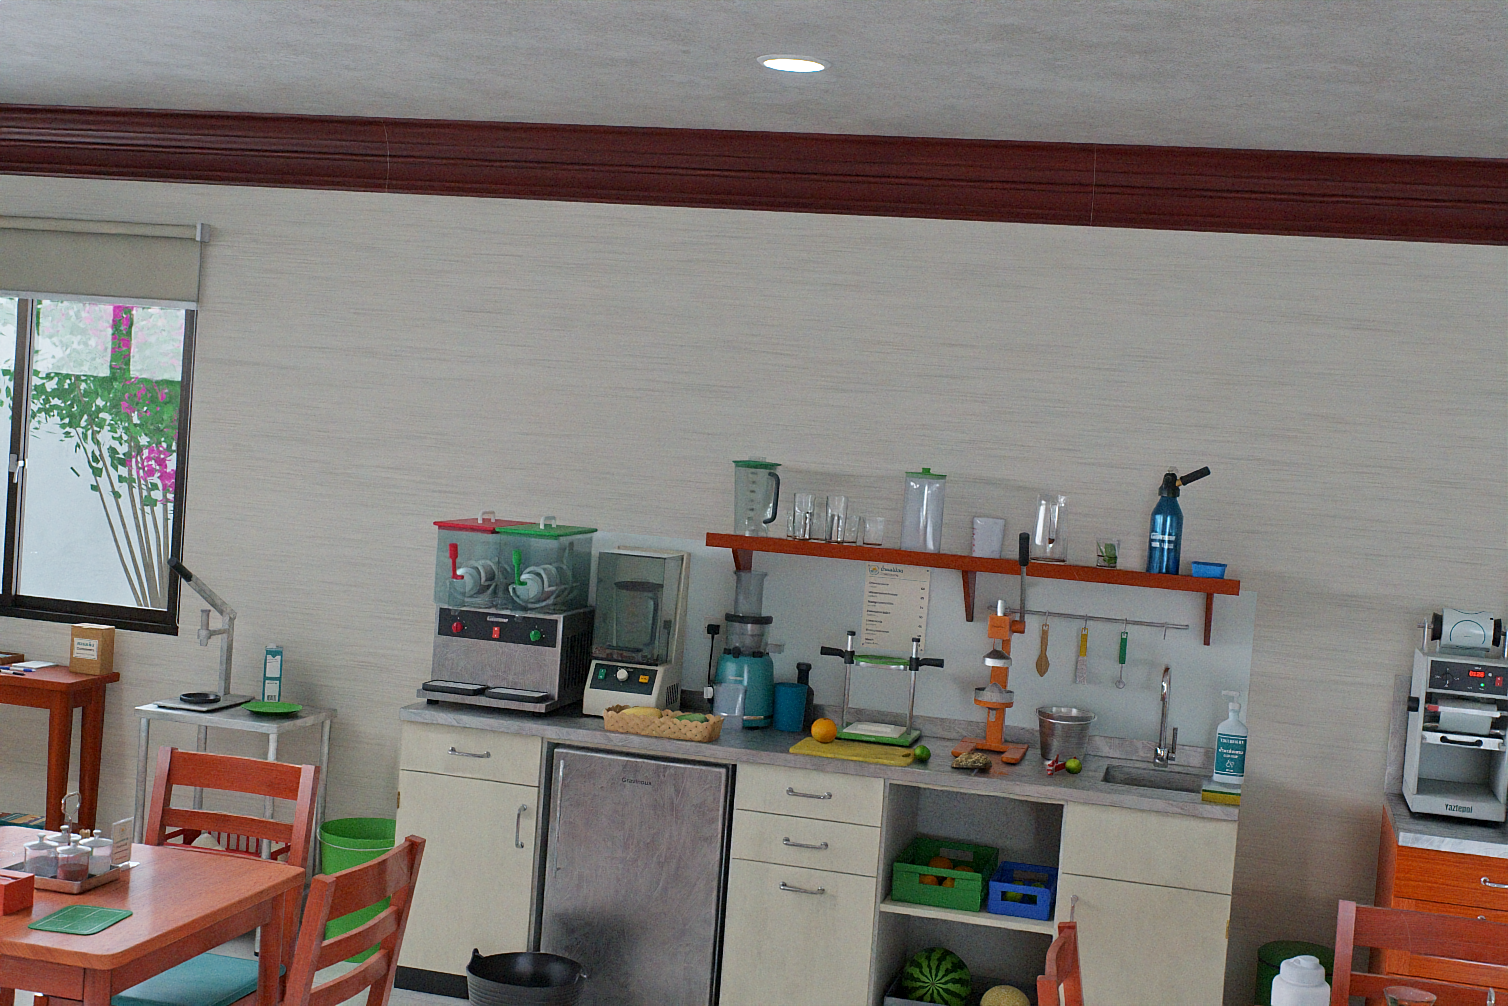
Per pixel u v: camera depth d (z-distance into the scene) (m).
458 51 4.848
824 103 5.224
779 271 5.902
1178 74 4.445
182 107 6.254
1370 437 5.479
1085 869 5.146
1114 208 5.627
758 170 5.890
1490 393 5.394
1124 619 5.665
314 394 6.309
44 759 6.604
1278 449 5.543
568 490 6.095
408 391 6.225
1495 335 5.387
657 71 4.921
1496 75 4.188
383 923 3.735
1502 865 4.883
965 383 5.767
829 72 4.753
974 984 5.801
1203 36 4.015
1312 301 5.508
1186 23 3.904
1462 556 5.425
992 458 5.752
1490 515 5.403
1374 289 5.465
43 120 6.484
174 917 3.669
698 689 6.002
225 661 6.268
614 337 6.042
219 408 6.398
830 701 5.896
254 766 4.509
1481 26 3.736
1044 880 5.739
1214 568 5.417
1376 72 4.253
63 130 6.484
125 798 6.529
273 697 6.215
